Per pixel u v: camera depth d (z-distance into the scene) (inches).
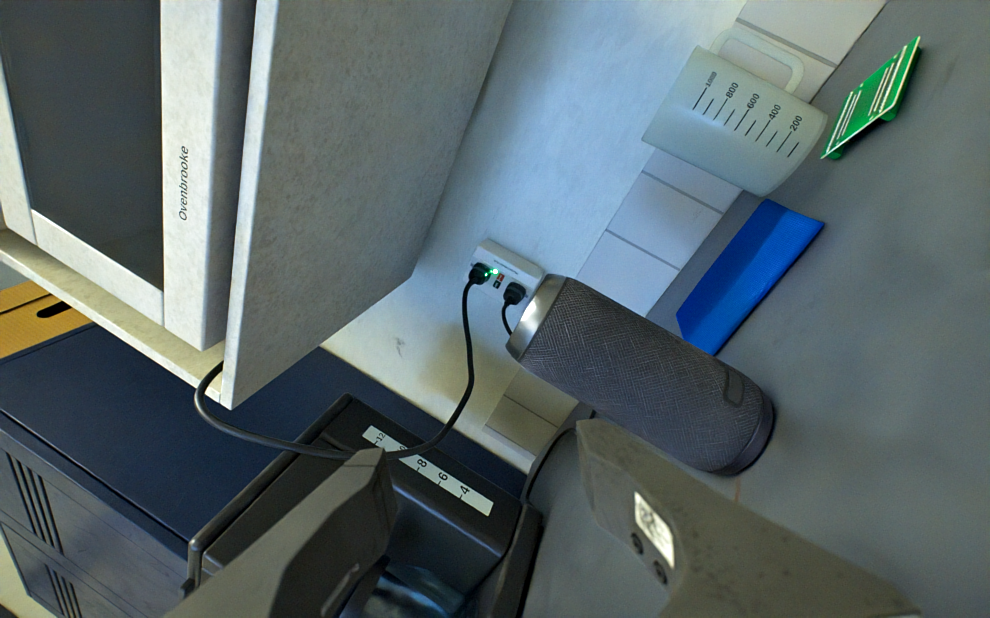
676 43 21.79
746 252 17.29
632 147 24.43
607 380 10.58
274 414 32.54
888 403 7.93
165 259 14.70
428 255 32.02
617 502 4.83
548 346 10.75
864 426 8.14
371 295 25.89
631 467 4.66
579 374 10.76
